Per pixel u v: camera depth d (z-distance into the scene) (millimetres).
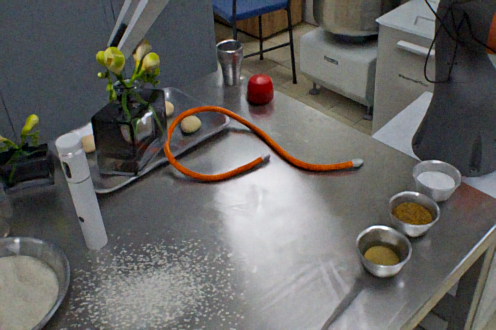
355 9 2440
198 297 817
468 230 906
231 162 1099
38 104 1173
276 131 1186
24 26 1085
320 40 2732
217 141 1164
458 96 1234
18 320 779
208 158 1114
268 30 3622
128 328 777
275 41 3641
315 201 986
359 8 2434
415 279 825
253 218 957
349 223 934
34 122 1006
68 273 815
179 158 1119
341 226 929
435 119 1303
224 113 1205
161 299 817
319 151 1115
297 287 824
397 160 1077
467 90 1223
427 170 1007
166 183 1052
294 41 3626
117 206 1002
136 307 807
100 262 887
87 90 1246
